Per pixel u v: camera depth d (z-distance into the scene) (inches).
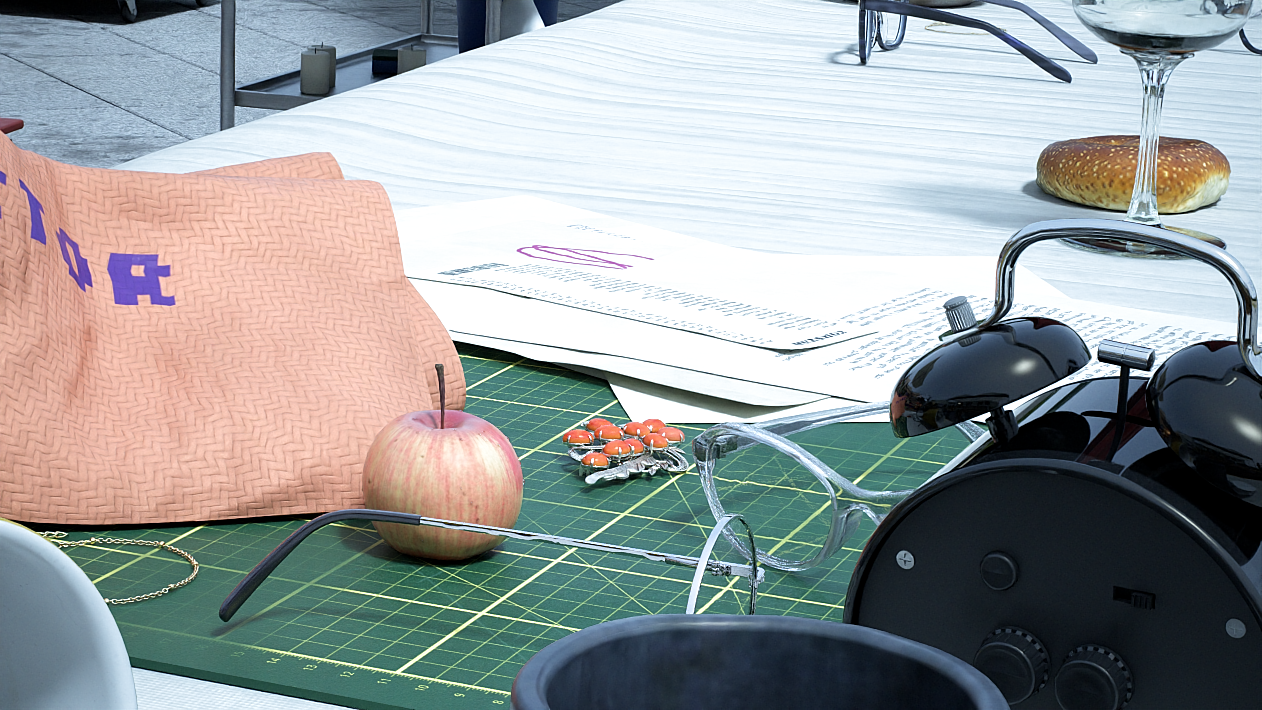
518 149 56.72
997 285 22.38
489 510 29.90
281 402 31.94
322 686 26.50
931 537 22.35
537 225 48.96
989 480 21.92
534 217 49.77
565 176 53.98
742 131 60.22
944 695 18.41
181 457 31.24
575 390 37.71
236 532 31.02
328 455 31.62
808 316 42.06
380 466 30.00
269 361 32.51
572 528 31.68
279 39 299.38
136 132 238.38
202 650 27.32
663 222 49.97
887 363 39.62
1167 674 21.65
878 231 50.00
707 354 39.55
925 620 22.62
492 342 39.75
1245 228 51.71
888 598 22.74
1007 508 21.92
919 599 22.59
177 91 261.21
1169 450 21.83
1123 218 52.22
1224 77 71.94
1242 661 21.29
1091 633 21.88
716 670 19.19
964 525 22.16
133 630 27.79
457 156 55.49
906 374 22.61
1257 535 21.43
